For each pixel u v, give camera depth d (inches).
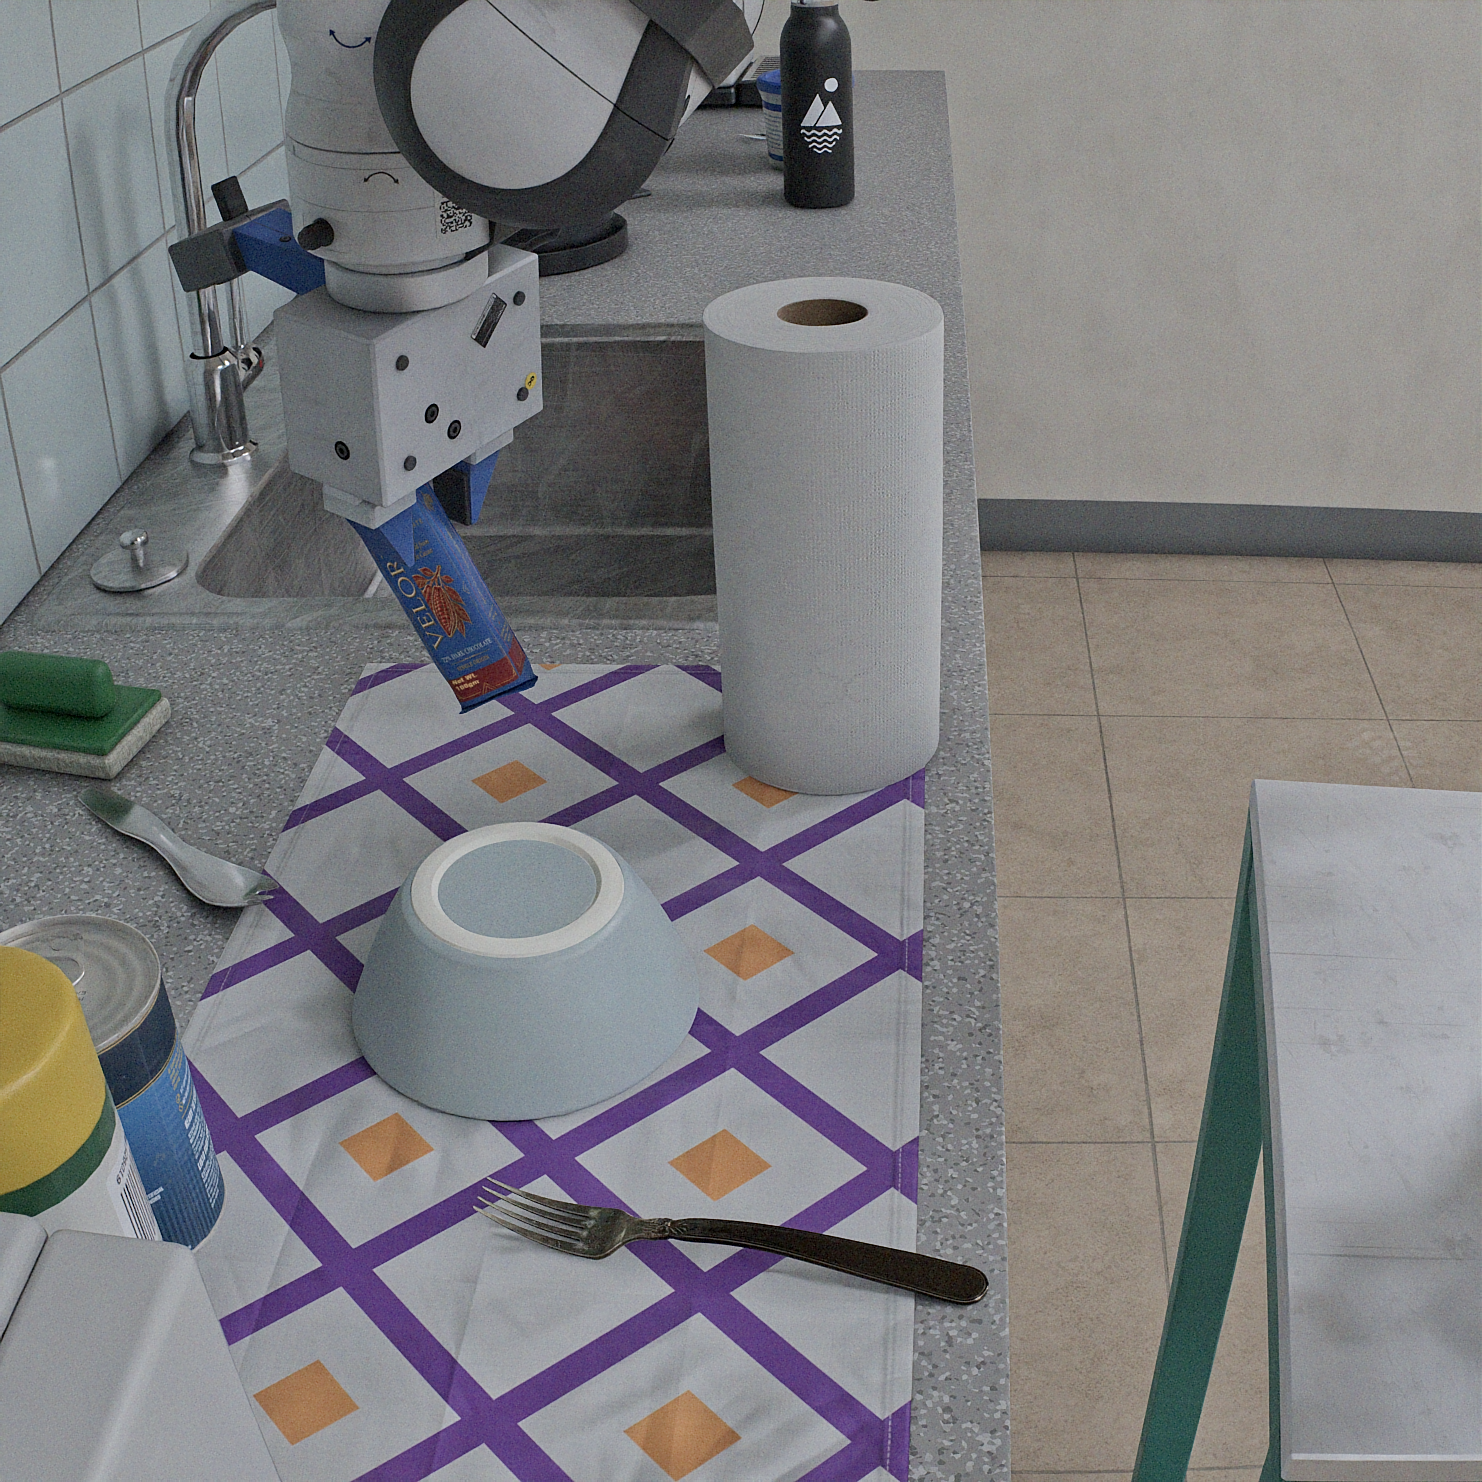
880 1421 23.02
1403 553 122.77
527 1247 25.95
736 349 31.79
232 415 50.90
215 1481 12.27
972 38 107.16
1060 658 112.57
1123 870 93.61
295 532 52.63
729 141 83.01
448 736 38.23
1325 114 107.34
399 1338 24.41
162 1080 24.43
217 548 46.84
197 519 48.21
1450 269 111.77
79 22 45.08
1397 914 31.92
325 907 33.21
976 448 121.74
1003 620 116.95
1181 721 105.83
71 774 37.47
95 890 33.84
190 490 49.97
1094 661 112.12
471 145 20.81
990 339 117.61
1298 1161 26.80
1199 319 115.52
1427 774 100.01
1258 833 34.35
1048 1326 68.08
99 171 47.51
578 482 61.40
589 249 65.72
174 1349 11.72
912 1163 27.23
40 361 44.90
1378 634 114.09
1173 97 107.90
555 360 59.46
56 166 44.77
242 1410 12.95
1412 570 121.76
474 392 28.71
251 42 58.42
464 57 20.21
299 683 40.45
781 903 32.97
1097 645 113.82
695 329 59.36
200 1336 12.22
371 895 33.51
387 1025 28.79
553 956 27.99
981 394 119.69
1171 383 118.05
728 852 34.37
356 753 37.77
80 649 42.31
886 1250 25.32
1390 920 31.78
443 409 28.20
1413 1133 27.10
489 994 27.83
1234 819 97.09
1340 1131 27.28
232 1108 28.55
